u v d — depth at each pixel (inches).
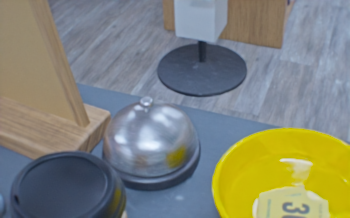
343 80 81.26
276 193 14.80
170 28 95.41
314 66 84.72
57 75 14.96
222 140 17.14
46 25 13.33
